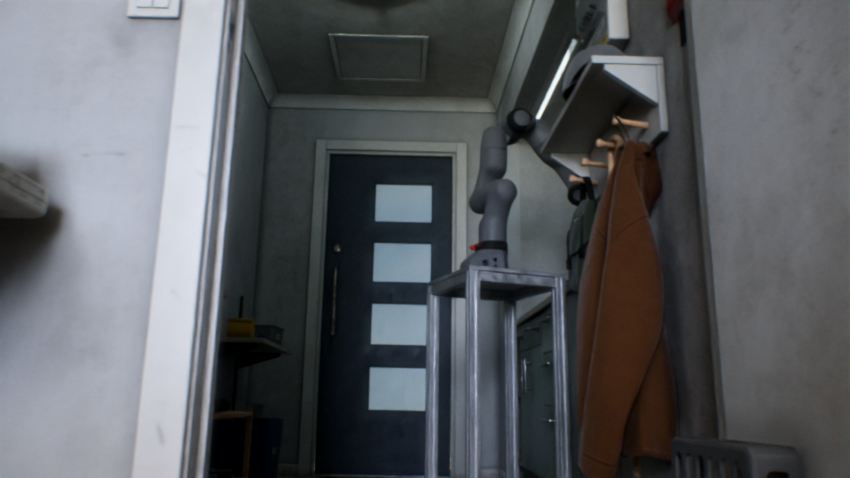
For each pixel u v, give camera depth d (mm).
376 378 4288
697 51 1134
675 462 1003
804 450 808
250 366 4253
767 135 907
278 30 3828
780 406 861
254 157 4265
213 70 1111
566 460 2414
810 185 808
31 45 1135
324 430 4193
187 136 1083
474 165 4587
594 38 2029
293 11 3638
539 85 3674
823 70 788
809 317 804
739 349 969
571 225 2135
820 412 779
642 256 1527
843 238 745
